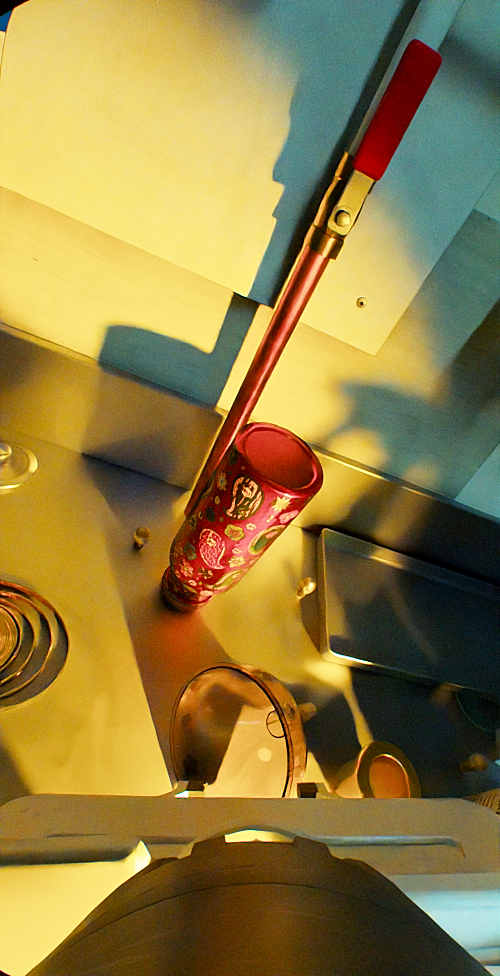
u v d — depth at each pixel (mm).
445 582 646
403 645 533
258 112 293
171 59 275
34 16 259
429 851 145
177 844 146
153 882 73
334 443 515
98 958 53
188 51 272
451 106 285
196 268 368
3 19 257
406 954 53
